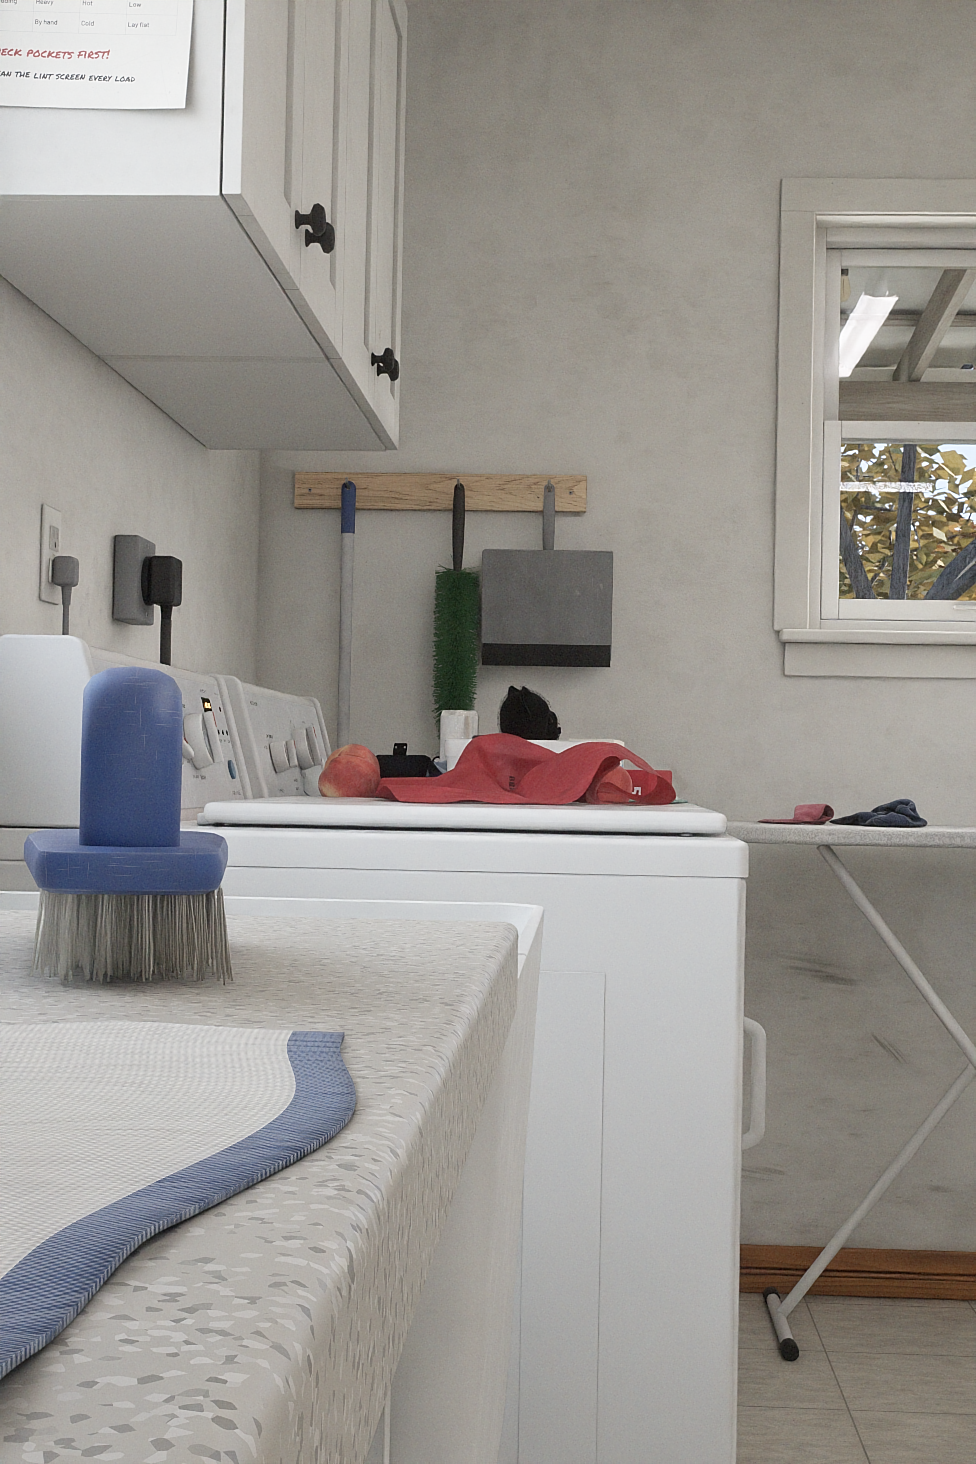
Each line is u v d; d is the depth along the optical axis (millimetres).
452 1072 403
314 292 2273
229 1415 174
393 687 3741
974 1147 3665
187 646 3127
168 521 2972
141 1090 337
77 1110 317
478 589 3736
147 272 2092
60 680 1780
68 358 2400
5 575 2163
